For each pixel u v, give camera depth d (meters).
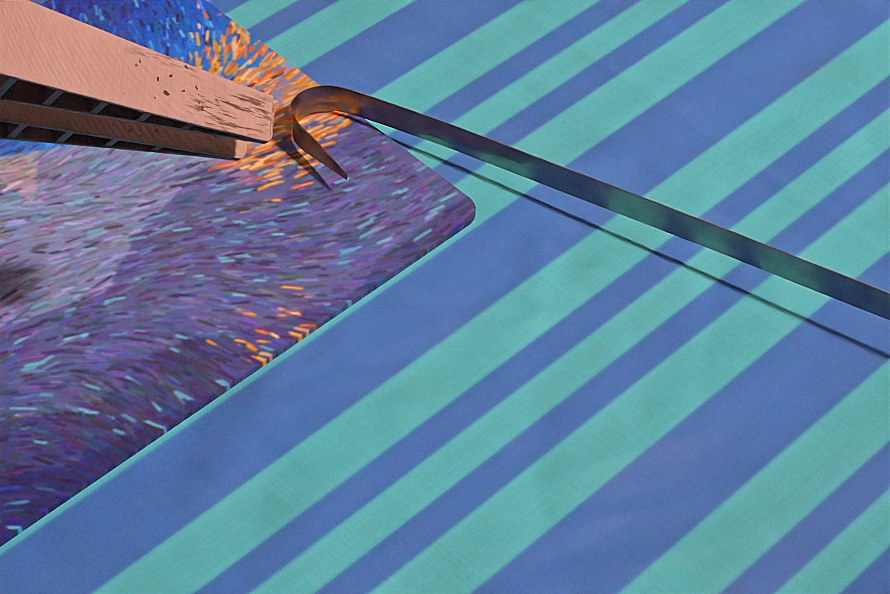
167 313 0.700
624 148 0.768
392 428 0.667
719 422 0.669
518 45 0.813
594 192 0.723
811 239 0.732
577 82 0.796
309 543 0.632
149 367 0.682
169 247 0.724
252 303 0.704
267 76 0.793
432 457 0.658
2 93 0.539
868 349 0.693
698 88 0.794
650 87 0.794
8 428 0.662
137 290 0.708
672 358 0.690
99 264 0.717
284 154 0.760
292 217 0.735
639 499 0.646
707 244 0.708
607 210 0.743
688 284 0.716
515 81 0.796
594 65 0.804
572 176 0.724
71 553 0.629
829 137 0.773
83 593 0.618
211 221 0.734
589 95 0.790
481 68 0.802
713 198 0.748
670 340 0.696
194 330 0.694
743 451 0.660
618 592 0.619
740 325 0.701
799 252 0.727
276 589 0.620
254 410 0.672
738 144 0.770
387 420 0.669
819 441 0.663
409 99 0.788
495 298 0.710
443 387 0.680
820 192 0.751
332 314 0.701
